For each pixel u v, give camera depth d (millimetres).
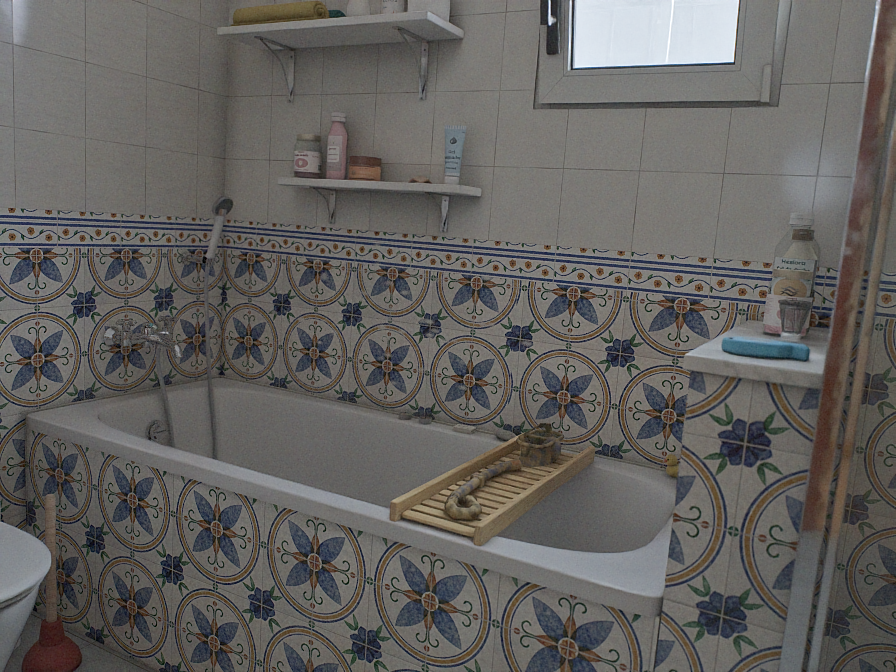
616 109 1899
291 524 1614
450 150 2049
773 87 1731
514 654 1385
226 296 2599
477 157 2095
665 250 1876
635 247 1911
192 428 2427
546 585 1326
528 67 1998
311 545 1593
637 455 1963
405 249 2237
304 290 2434
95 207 2139
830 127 1677
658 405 1924
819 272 1717
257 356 2559
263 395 2449
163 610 1842
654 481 1839
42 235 2014
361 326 2341
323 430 2359
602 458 1995
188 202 2426
